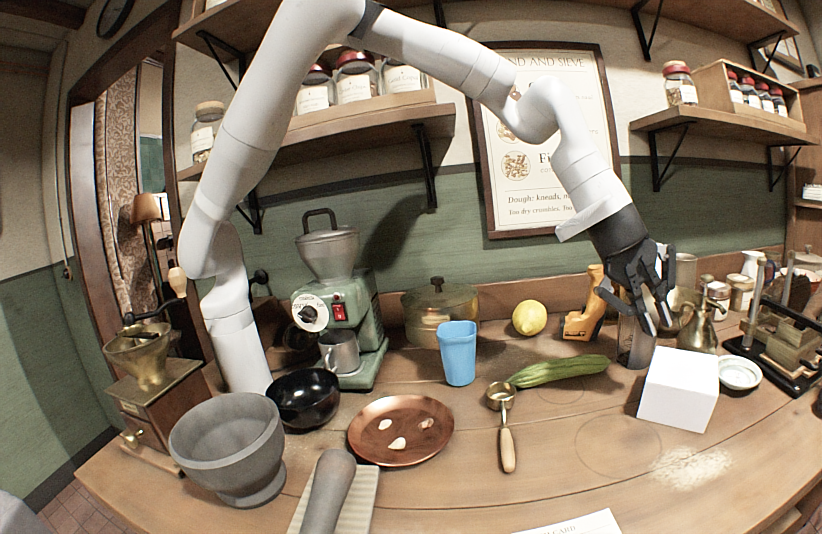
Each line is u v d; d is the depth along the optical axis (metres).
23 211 0.749
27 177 0.752
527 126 0.369
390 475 0.316
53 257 0.961
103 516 0.633
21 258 0.745
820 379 0.174
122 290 1.163
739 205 0.607
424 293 0.604
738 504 0.130
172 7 0.618
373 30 0.323
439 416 0.414
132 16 0.636
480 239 0.723
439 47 0.306
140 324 0.334
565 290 0.703
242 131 0.316
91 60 0.688
